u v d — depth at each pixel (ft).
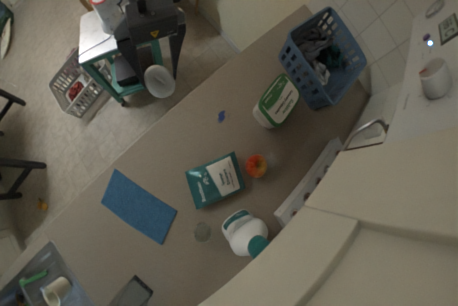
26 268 1.806
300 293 0.246
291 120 2.267
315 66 2.272
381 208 0.220
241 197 2.104
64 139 5.140
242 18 4.451
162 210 2.053
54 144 5.105
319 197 0.439
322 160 1.988
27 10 6.118
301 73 2.087
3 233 3.629
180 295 1.888
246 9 4.097
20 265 1.810
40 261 1.862
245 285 0.385
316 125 2.264
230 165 2.018
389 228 0.181
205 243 2.010
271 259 0.400
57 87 4.919
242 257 1.982
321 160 2.035
